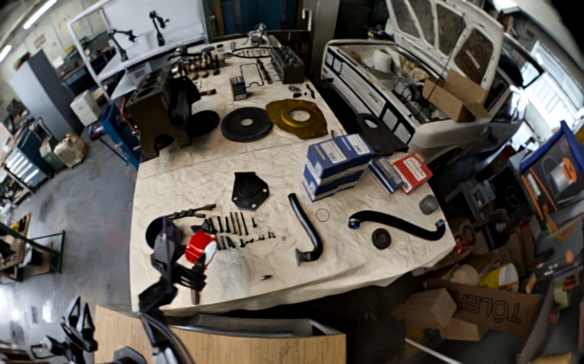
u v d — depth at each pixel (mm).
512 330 448
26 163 1266
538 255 765
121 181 1763
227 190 804
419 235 684
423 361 983
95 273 1305
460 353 760
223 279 646
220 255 684
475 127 1064
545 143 500
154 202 776
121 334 512
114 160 1907
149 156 737
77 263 1323
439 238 671
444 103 1050
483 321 690
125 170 1829
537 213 1234
